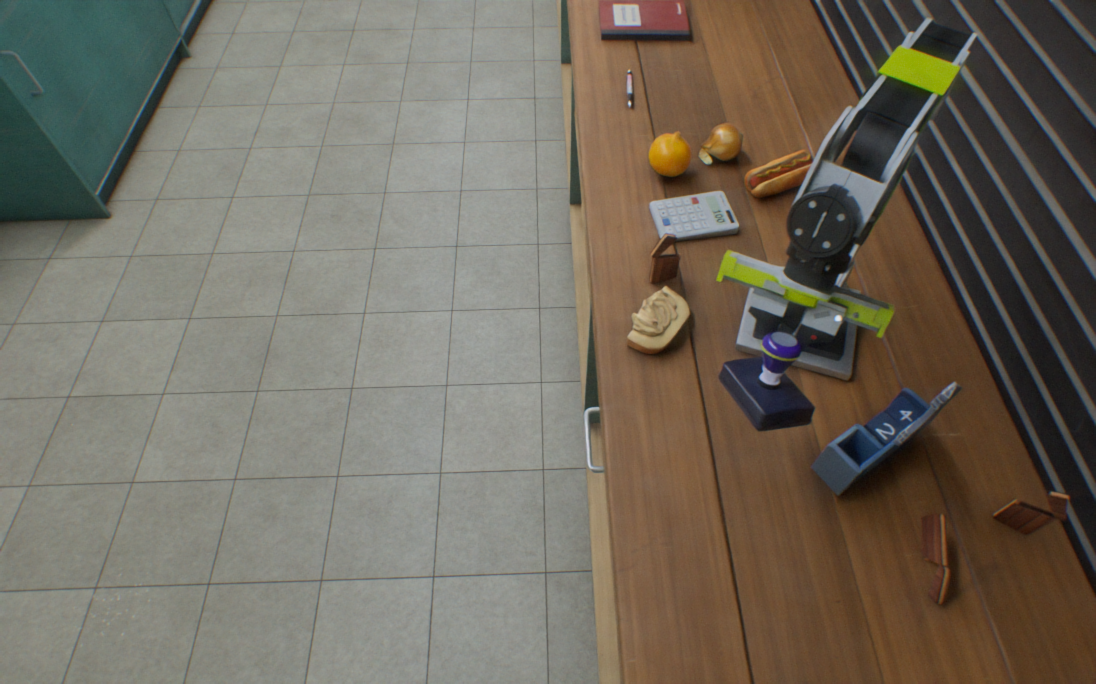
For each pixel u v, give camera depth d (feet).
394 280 7.682
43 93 7.160
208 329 7.262
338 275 7.719
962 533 2.950
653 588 2.804
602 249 3.902
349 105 9.559
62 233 8.072
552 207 8.389
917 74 2.270
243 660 5.373
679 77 4.901
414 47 10.425
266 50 10.359
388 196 8.478
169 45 9.655
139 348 7.110
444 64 10.162
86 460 6.360
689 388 3.368
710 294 3.719
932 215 4.565
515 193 8.528
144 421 6.608
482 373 6.973
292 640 5.466
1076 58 3.267
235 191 8.516
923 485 3.079
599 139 4.476
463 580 5.764
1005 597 2.792
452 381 6.914
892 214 4.104
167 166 8.785
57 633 5.471
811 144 4.480
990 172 3.897
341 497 6.181
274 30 10.690
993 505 3.026
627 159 4.362
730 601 2.776
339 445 6.484
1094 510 3.257
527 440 6.538
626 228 4.002
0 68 6.594
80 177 7.699
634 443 3.190
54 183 7.719
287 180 8.639
